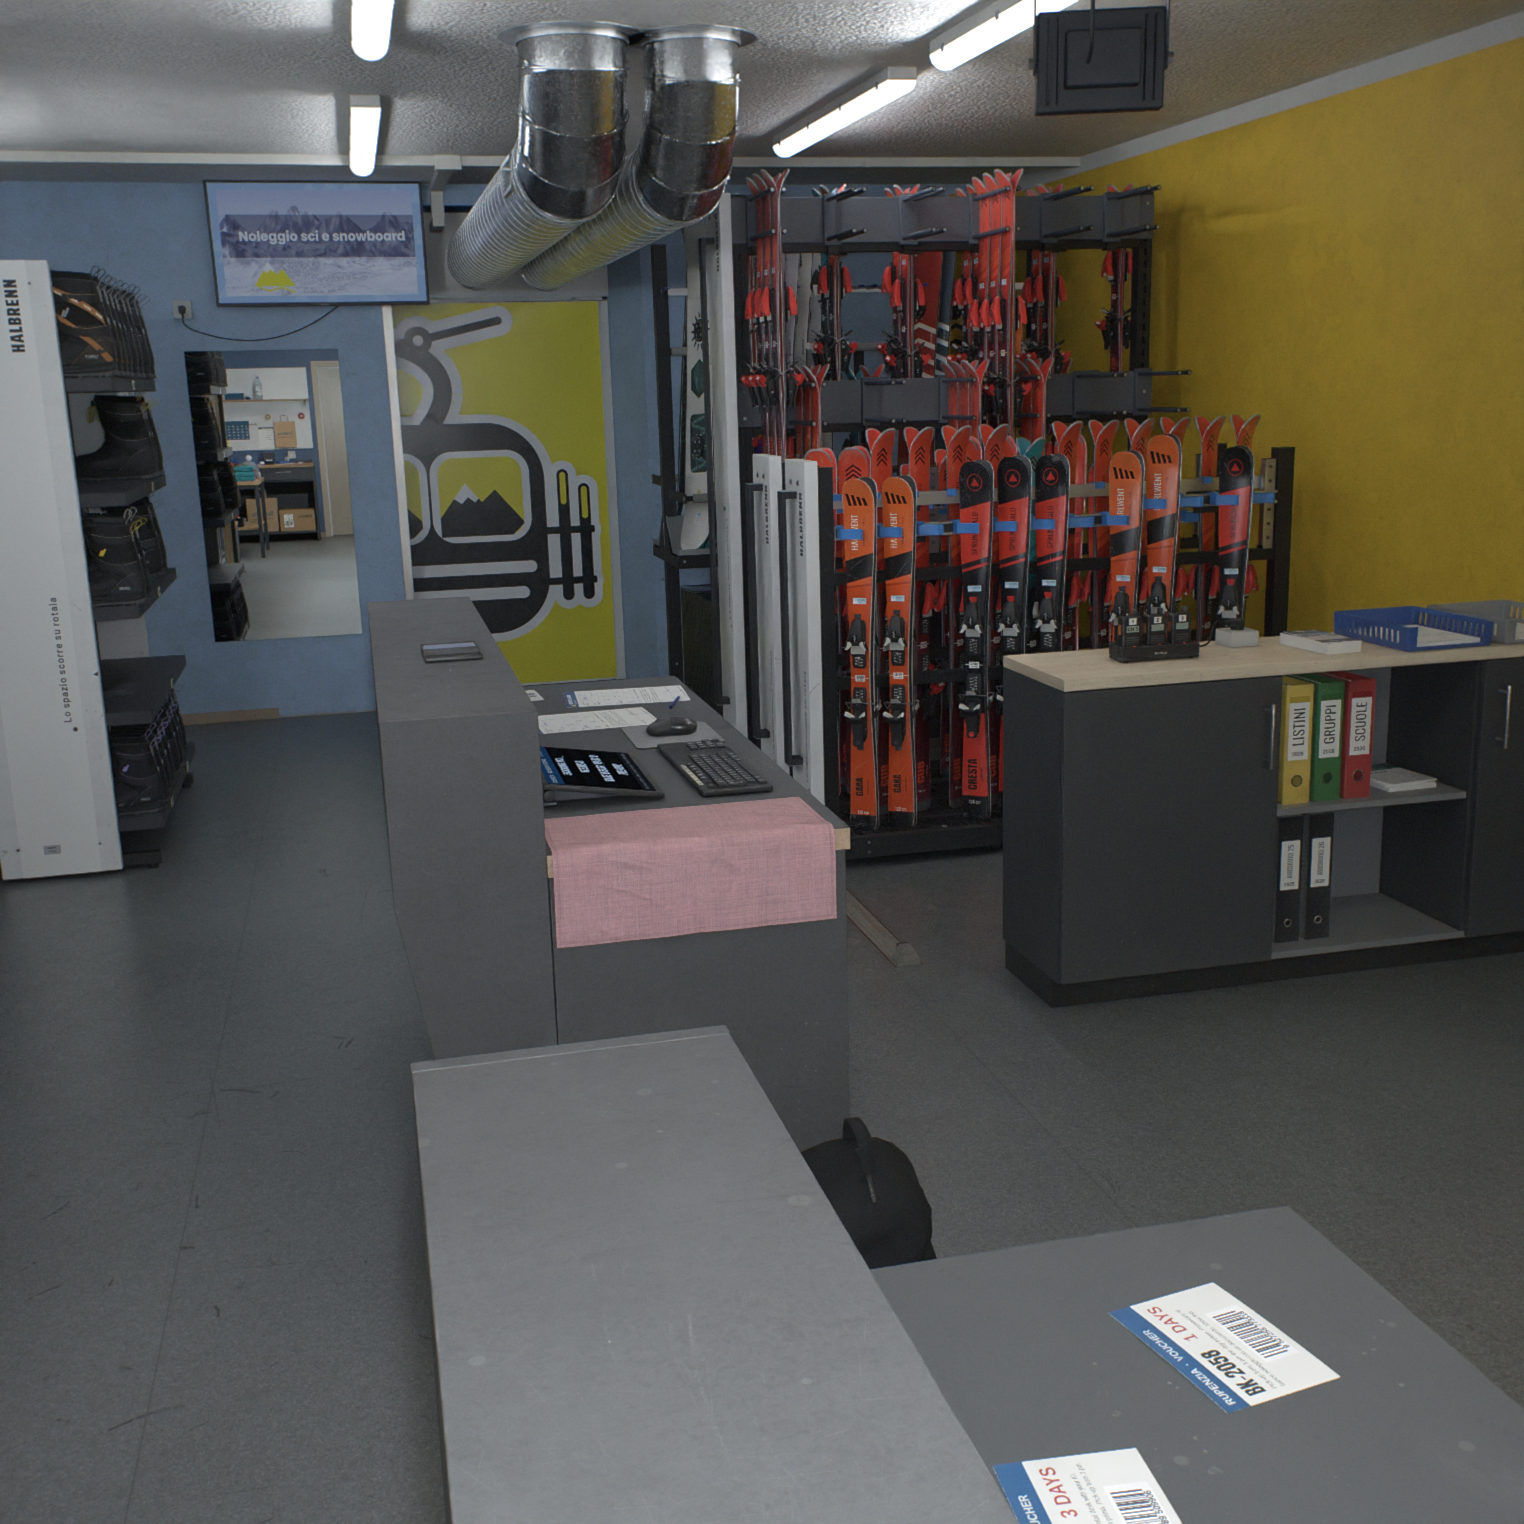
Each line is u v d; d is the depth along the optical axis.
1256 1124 3.644
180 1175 3.557
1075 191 6.345
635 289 8.578
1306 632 4.499
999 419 6.548
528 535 8.993
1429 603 5.573
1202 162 6.791
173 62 5.083
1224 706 4.211
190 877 5.752
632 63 5.259
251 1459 2.607
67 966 4.889
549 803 3.032
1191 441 7.050
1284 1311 1.353
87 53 4.931
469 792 2.678
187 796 6.919
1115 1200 3.328
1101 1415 1.225
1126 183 7.448
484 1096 1.225
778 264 6.091
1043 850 4.305
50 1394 2.797
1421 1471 1.157
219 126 6.298
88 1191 3.500
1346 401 5.943
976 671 5.686
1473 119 5.188
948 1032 4.197
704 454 7.436
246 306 8.019
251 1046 4.244
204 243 8.002
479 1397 0.862
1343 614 4.593
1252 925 4.364
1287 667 4.231
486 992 2.754
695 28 4.750
